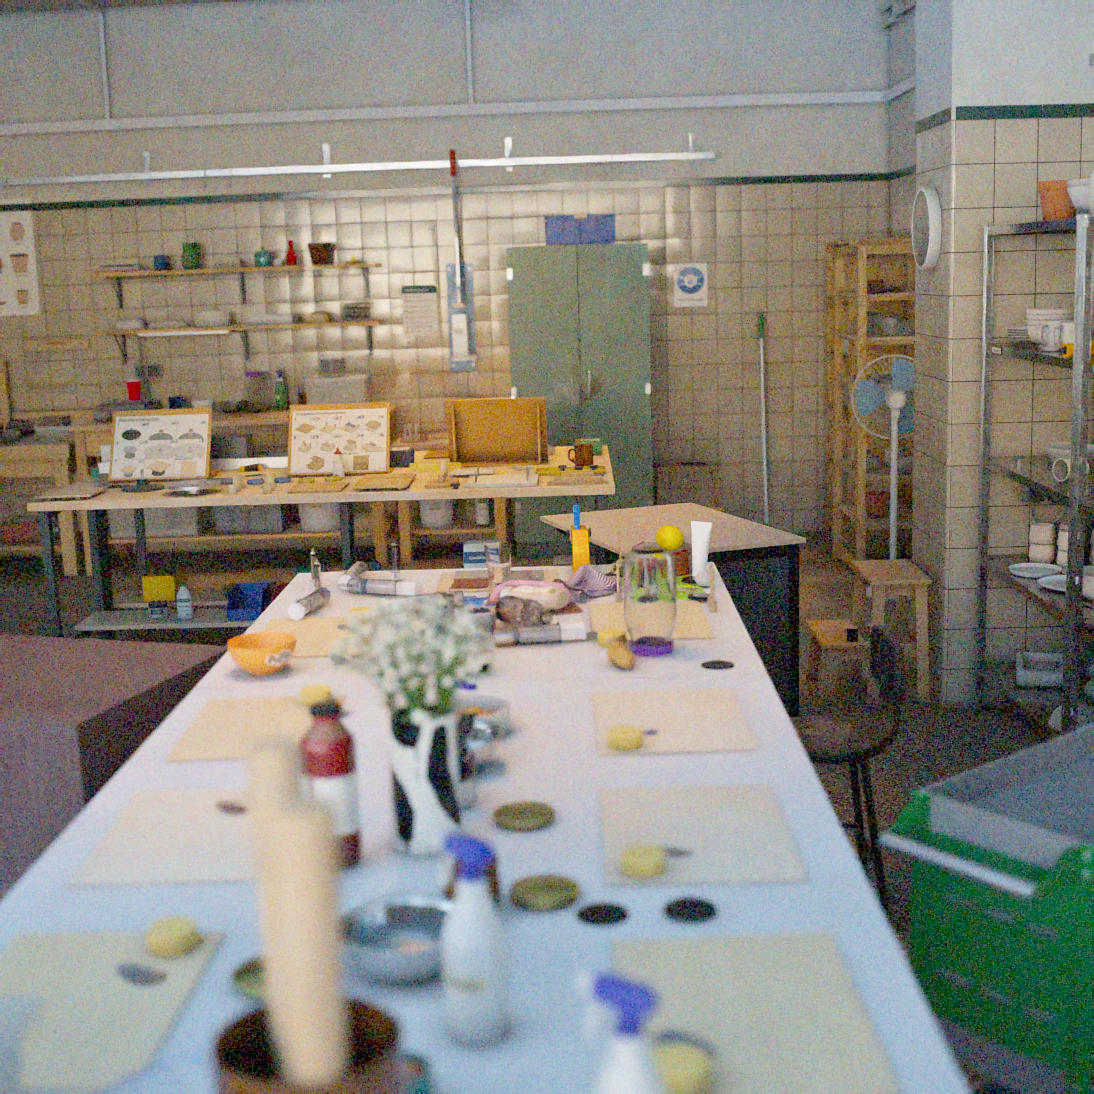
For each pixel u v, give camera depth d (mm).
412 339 8906
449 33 8572
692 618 3672
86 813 2450
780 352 8877
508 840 2280
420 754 2202
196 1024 1736
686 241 8767
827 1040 1647
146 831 2350
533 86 8618
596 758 2652
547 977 1829
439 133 8679
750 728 2794
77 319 8922
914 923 2471
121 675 3414
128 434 6505
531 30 8560
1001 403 5227
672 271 8801
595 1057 1637
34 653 3645
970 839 2358
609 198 8729
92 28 8603
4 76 8663
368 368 8945
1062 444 5142
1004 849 2306
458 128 8671
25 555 9203
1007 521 5305
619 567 4195
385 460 6428
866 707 5510
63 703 3196
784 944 1888
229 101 8667
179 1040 1699
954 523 5310
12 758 3105
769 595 4987
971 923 2379
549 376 8364
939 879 2420
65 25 8602
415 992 1801
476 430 6625
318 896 1162
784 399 8929
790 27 8528
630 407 8388
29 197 8789
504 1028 1676
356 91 8643
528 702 3013
